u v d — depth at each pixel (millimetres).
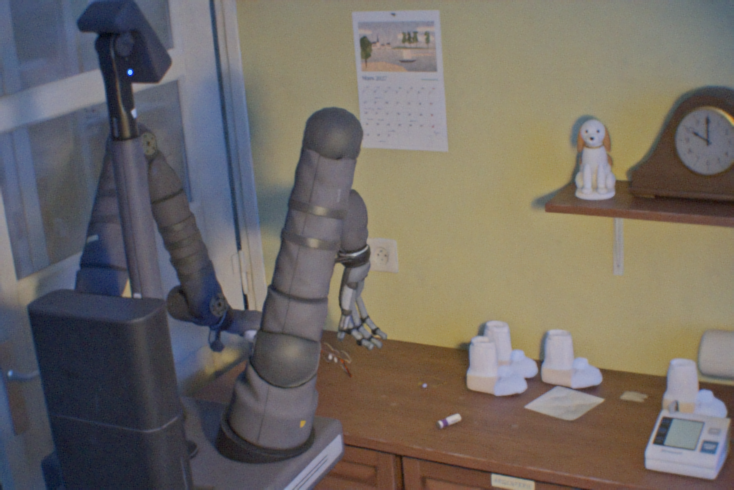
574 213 2096
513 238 2404
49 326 1692
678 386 2108
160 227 2185
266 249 2754
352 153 1771
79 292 1764
